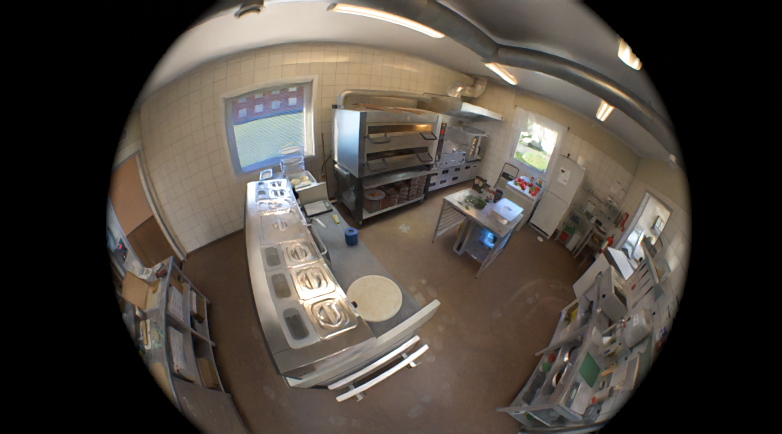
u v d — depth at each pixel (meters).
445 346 1.551
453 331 1.689
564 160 2.320
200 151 1.296
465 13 0.639
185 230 1.524
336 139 2.422
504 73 2.017
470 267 2.423
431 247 2.666
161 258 1.159
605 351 0.464
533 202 2.706
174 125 0.743
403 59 2.349
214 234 2.000
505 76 2.120
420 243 2.710
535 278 2.292
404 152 2.706
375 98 2.624
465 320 1.795
